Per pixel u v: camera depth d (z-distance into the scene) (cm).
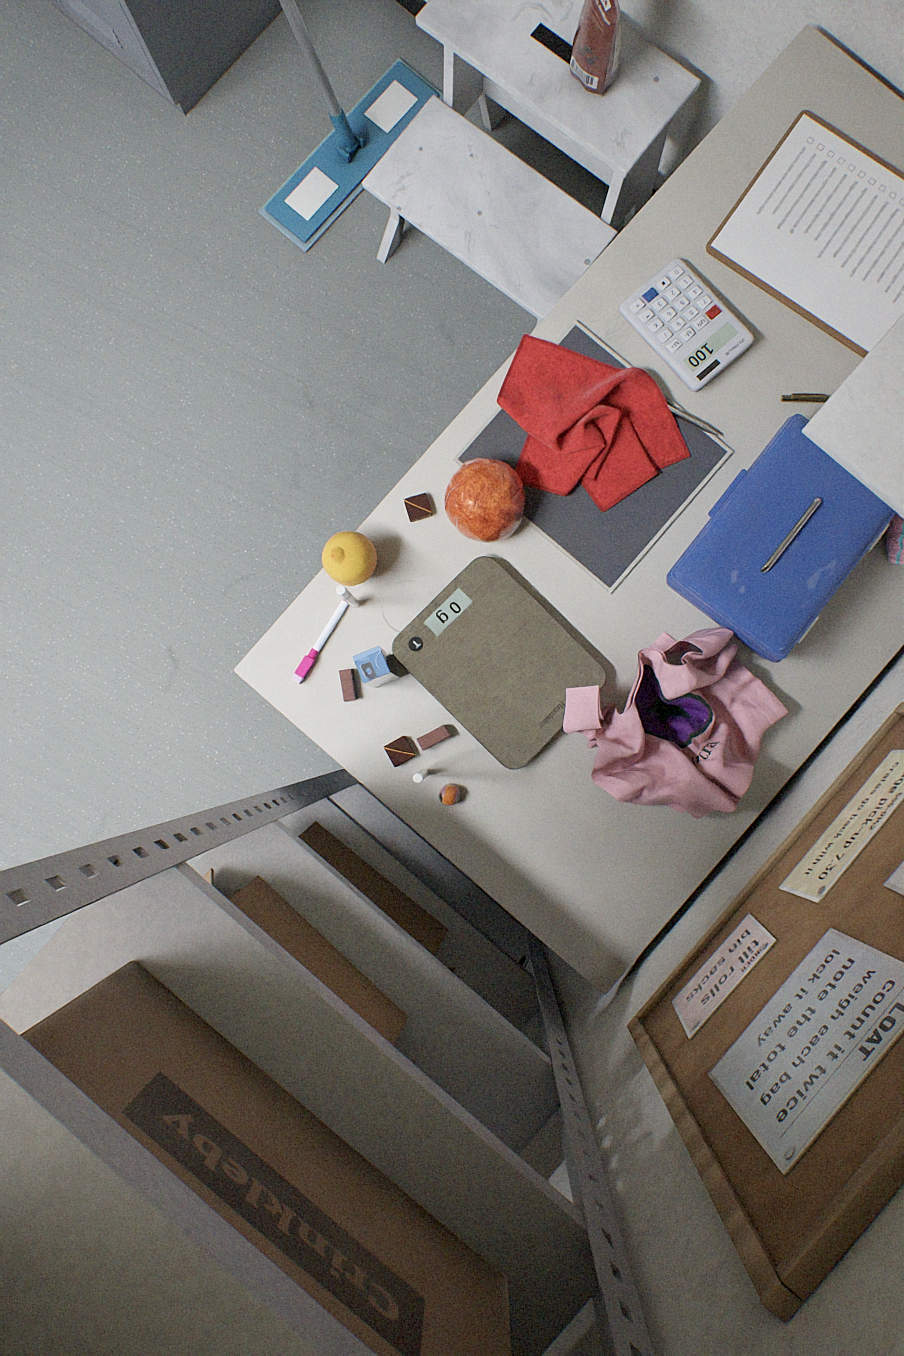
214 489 215.2
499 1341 68.3
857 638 139.0
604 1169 99.6
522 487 136.5
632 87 167.8
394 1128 78.1
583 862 137.6
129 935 79.0
